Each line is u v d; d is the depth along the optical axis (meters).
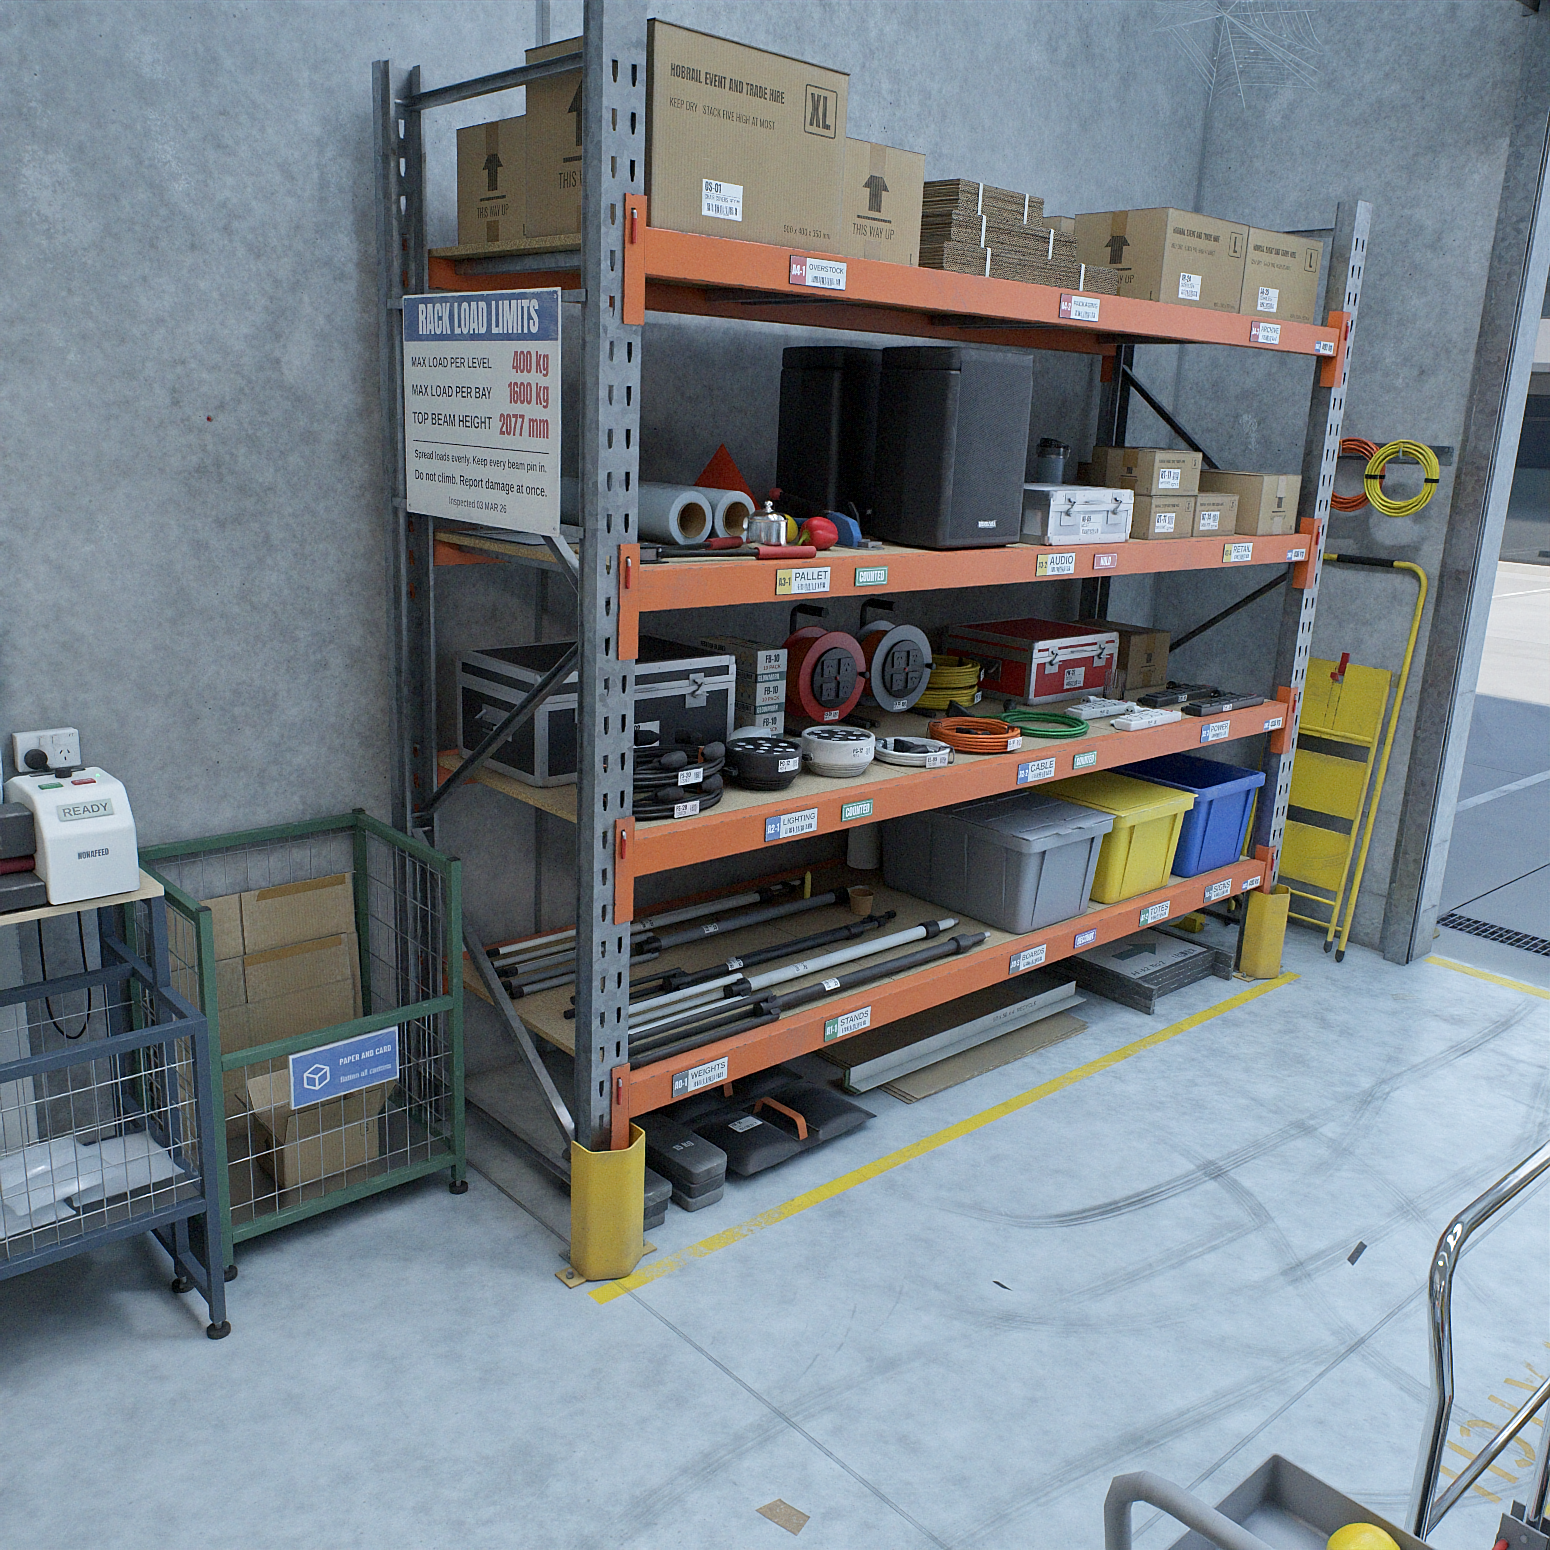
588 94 2.429
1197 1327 2.858
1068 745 3.758
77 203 2.698
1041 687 4.262
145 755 3.010
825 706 3.739
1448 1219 3.295
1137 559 3.740
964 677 4.105
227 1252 2.856
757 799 3.106
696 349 3.750
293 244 2.986
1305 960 4.867
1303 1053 4.139
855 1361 2.709
